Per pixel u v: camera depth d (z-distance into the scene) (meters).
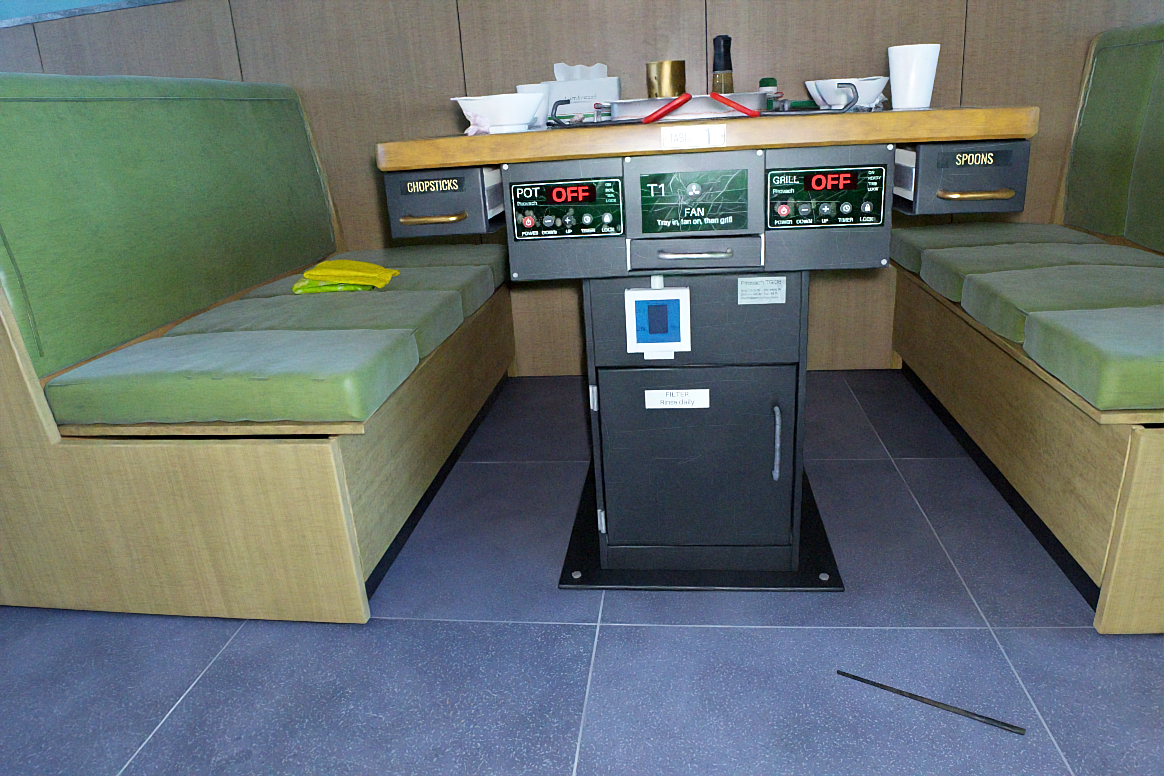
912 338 1.988
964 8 1.884
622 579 1.299
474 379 1.881
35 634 1.249
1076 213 1.910
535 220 1.002
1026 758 0.890
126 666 1.161
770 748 0.941
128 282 1.384
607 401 1.219
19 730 1.032
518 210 1.000
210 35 2.133
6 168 1.145
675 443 1.230
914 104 1.102
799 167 0.940
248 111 1.861
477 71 2.084
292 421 1.161
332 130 2.187
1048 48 1.889
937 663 1.061
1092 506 1.088
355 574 1.186
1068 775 0.859
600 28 2.009
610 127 0.890
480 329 1.944
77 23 2.163
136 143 1.448
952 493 1.517
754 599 1.236
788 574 1.279
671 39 1.997
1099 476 1.068
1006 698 0.985
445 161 0.925
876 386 2.111
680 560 1.307
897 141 0.858
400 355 1.282
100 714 1.060
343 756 0.971
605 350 1.193
